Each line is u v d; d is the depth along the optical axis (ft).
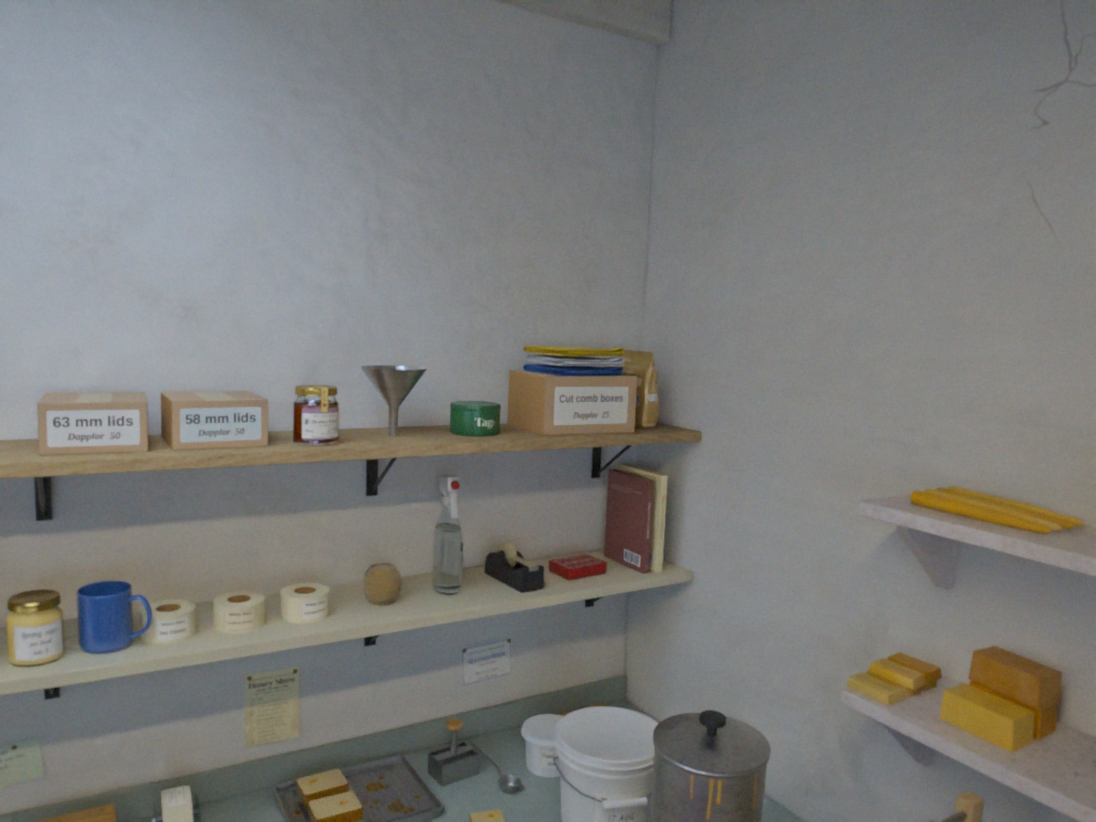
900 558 4.455
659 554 5.861
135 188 4.421
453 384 5.591
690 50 5.844
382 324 5.273
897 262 4.433
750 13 5.323
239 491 4.913
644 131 6.182
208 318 4.707
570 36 5.748
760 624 5.383
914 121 4.315
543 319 5.905
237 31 4.598
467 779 5.380
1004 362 3.929
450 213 5.430
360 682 5.479
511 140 5.602
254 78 4.679
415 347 5.412
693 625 5.967
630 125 6.108
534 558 6.112
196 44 4.493
